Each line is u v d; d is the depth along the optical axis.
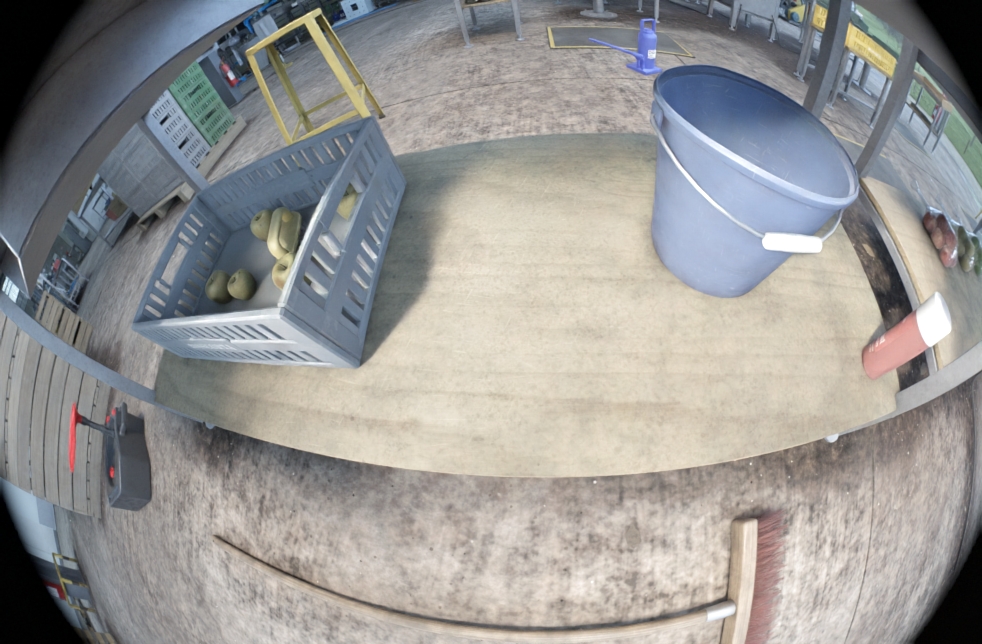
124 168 1.206
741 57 1.320
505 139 0.654
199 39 0.214
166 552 0.533
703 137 0.227
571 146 0.610
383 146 0.521
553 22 1.768
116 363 1.051
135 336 1.081
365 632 0.449
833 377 0.320
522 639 0.393
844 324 0.346
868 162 0.416
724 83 0.312
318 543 0.557
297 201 0.647
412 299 0.502
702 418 0.352
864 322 0.334
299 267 0.335
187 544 0.554
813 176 0.277
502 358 0.435
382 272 0.538
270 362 0.477
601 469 0.351
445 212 0.576
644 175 0.545
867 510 0.325
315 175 0.580
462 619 0.457
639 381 0.389
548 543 0.511
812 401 0.317
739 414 0.342
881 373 0.267
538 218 0.532
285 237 0.571
